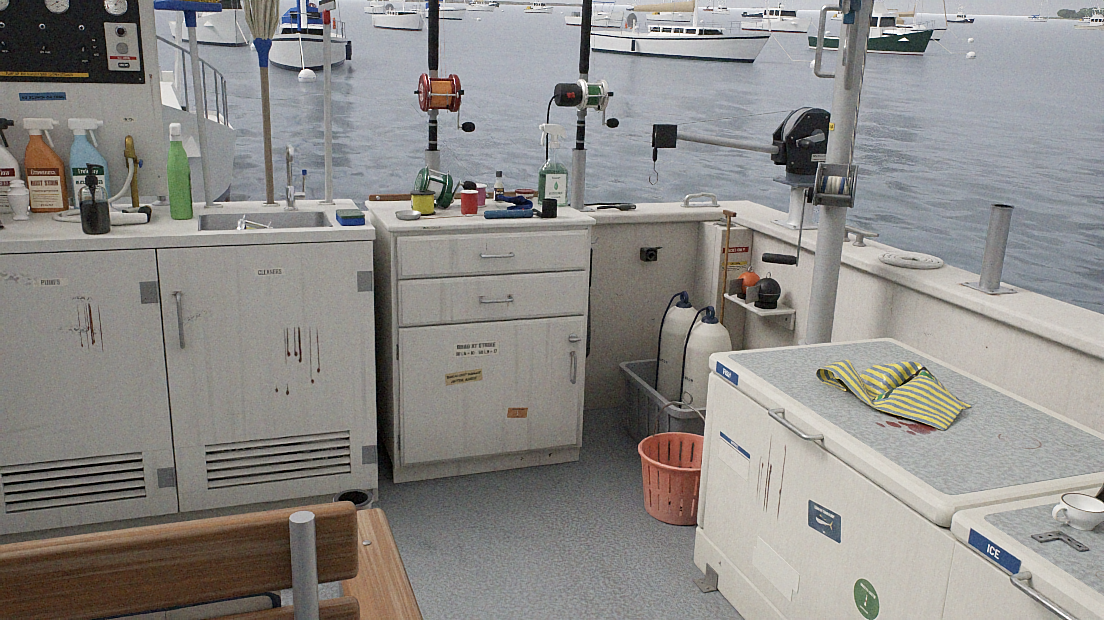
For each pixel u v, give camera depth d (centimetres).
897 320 275.4
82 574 77.4
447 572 251.0
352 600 87.4
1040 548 150.9
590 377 362.0
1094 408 213.9
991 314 237.3
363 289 266.0
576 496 295.3
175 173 262.1
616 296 356.1
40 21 261.7
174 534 79.2
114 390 251.0
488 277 287.5
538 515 282.7
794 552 210.5
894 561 178.1
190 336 253.8
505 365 297.1
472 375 294.1
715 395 240.7
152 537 78.6
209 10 275.7
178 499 267.1
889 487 177.5
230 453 267.5
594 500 293.2
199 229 253.7
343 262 262.1
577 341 303.3
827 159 265.4
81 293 241.6
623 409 366.9
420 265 278.7
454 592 242.0
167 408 257.0
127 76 272.7
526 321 295.8
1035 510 163.5
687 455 296.5
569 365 304.7
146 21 270.8
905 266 272.7
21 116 266.9
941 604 166.7
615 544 267.8
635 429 335.9
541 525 277.0
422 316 283.3
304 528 80.4
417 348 285.6
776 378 224.6
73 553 76.6
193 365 256.1
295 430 270.9
